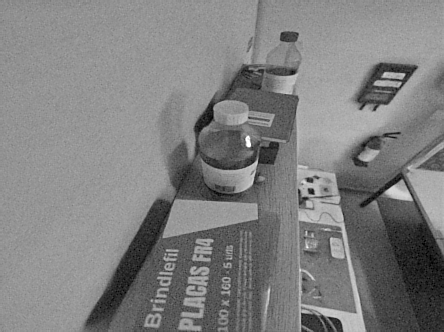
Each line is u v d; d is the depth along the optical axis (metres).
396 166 1.863
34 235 0.142
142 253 0.311
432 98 1.308
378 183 2.107
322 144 1.784
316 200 1.323
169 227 0.272
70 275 0.180
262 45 1.210
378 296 1.539
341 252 1.079
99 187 0.194
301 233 1.144
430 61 1.142
